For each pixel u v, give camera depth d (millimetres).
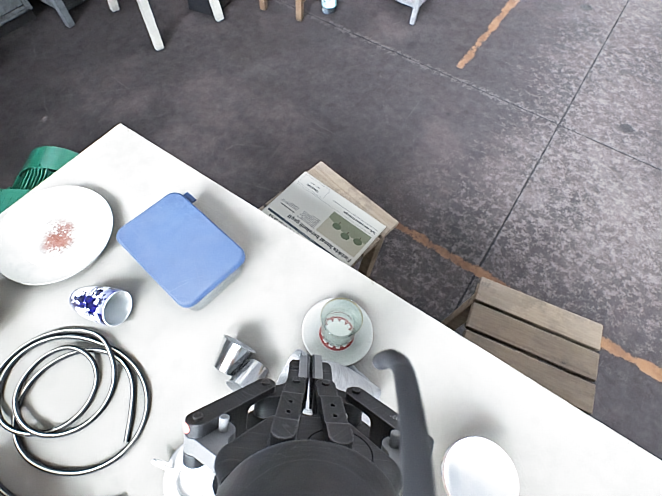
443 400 564
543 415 558
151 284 638
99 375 565
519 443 540
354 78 1971
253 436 179
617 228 1584
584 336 899
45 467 507
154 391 560
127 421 535
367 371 581
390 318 620
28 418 540
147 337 597
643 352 1346
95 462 517
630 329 1384
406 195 1637
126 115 1814
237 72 1972
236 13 2204
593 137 1818
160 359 582
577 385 847
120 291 579
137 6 2213
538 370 860
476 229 1566
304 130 1796
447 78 1988
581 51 2116
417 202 1621
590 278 1475
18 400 542
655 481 522
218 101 1872
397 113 1862
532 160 1743
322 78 1966
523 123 1850
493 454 509
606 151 1779
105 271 647
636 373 1312
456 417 554
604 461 532
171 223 618
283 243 679
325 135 1785
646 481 522
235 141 1755
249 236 684
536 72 2026
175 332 601
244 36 2109
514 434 545
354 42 2107
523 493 512
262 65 2001
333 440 169
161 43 2018
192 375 572
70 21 2091
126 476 510
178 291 565
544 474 523
